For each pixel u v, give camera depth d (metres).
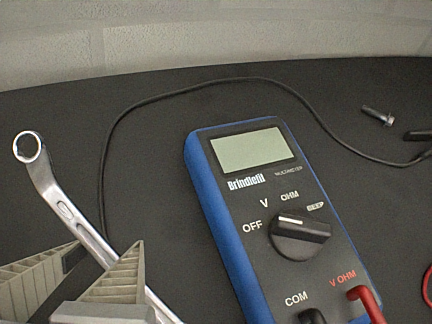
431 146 0.366
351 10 0.394
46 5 0.274
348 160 0.330
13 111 0.294
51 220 0.246
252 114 0.341
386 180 0.325
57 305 0.213
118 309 0.094
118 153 0.290
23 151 0.274
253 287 0.209
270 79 0.370
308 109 0.360
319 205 0.247
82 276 0.228
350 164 0.327
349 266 0.223
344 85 0.395
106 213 0.258
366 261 0.272
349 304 0.208
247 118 0.337
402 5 0.407
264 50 0.411
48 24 0.292
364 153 0.334
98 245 0.189
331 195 0.303
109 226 0.252
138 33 0.336
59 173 0.269
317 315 0.183
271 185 0.249
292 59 0.441
